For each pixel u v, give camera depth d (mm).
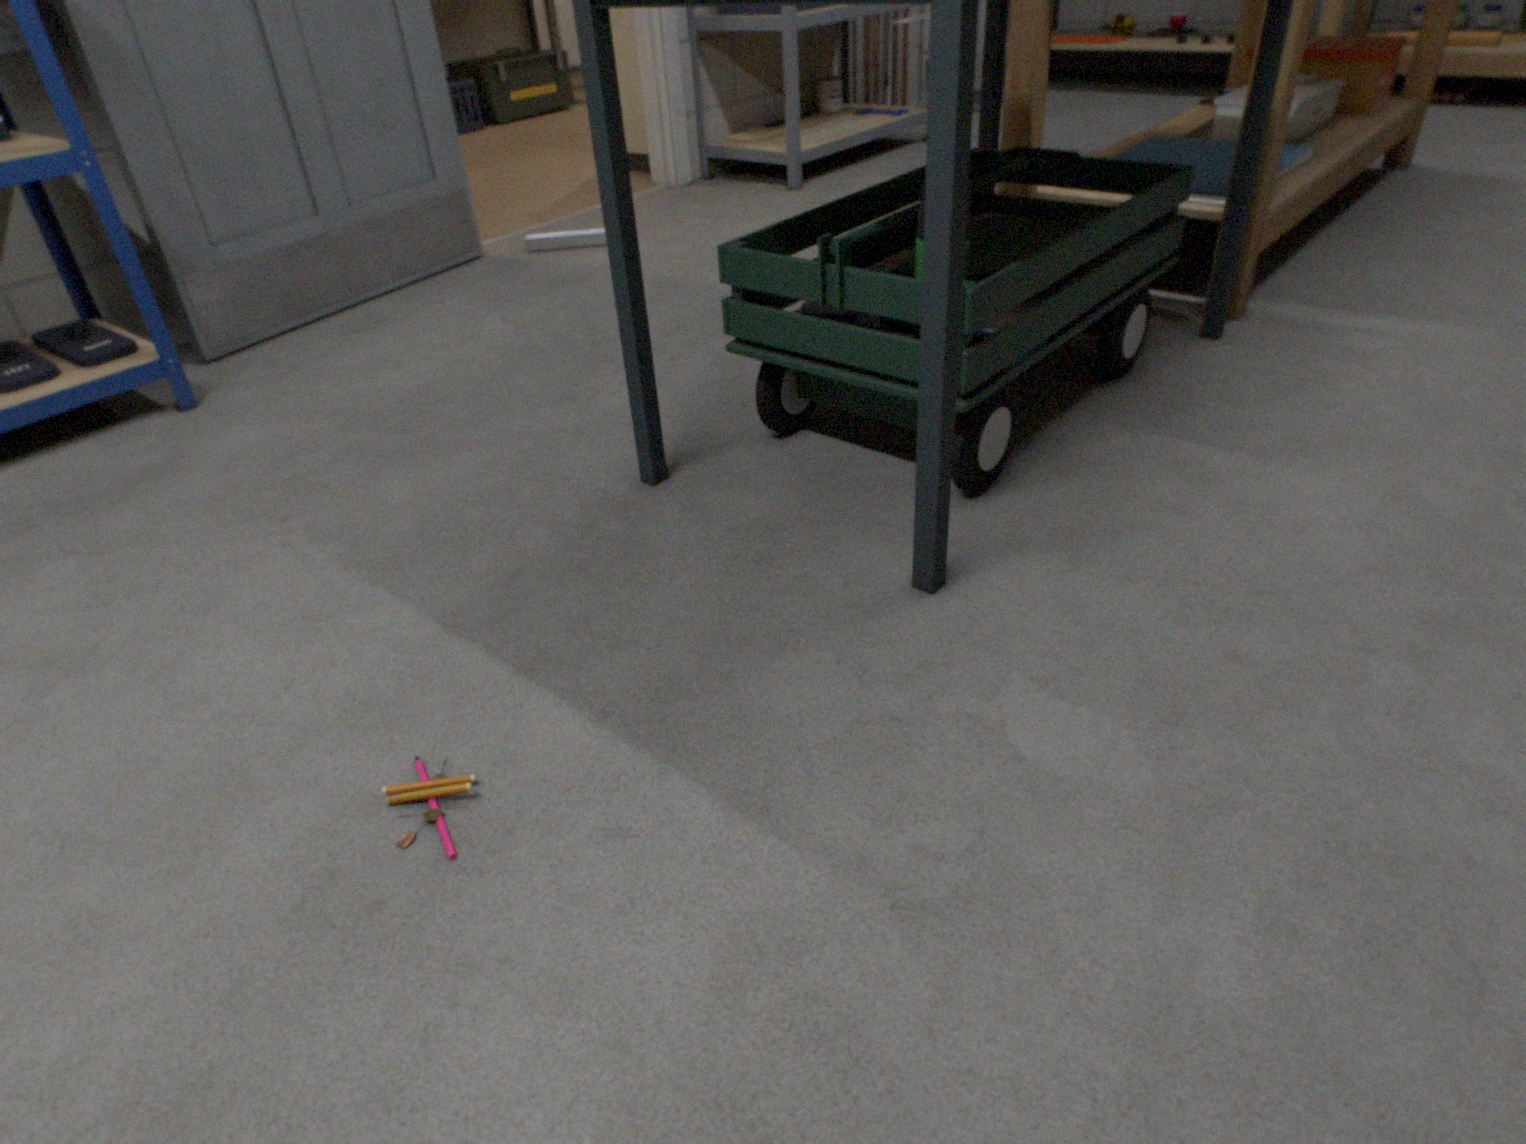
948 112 1001
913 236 1934
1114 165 1833
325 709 1219
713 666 1237
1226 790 1011
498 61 4896
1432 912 877
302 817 1069
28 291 2157
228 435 1945
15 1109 815
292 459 1832
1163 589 1307
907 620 1289
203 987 900
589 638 1304
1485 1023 790
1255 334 2015
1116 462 1605
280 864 1016
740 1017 839
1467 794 985
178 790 1117
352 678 1267
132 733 1206
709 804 1044
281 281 2397
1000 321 1487
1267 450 1604
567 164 4000
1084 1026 811
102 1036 865
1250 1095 756
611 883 966
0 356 1962
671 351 2162
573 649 1286
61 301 2210
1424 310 2060
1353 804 985
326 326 2473
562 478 1693
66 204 2159
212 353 2300
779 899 937
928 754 1083
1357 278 2249
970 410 1443
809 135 3525
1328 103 2647
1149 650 1205
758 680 1208
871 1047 809
